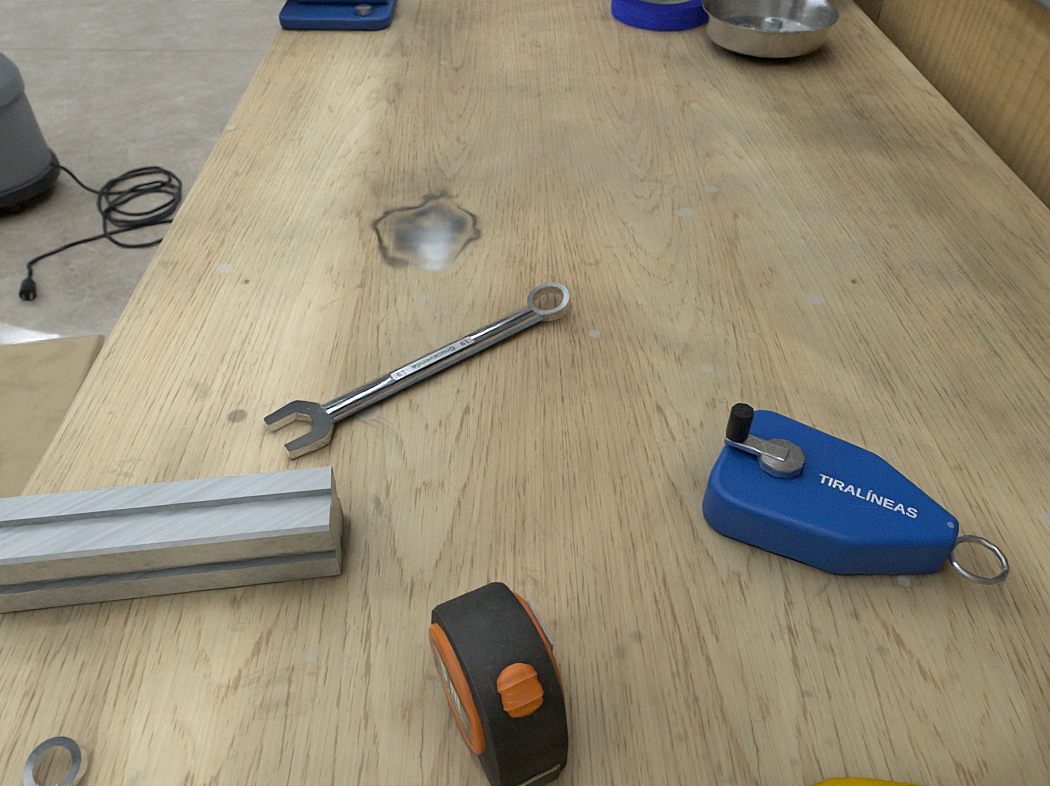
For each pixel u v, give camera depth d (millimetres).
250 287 575
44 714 349
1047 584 405
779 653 375
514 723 296
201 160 2519
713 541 421
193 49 3171
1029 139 732
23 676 361
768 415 447
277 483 393
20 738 341
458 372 513
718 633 382
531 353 528
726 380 512
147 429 472
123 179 2412
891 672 369
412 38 928
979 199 683
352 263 599
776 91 837
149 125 2688
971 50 823
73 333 1899
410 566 407
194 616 384
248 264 595
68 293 2011
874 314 564
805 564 412
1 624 379
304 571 394
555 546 417
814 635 382
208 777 331
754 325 553
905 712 356
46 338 1884
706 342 539
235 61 3092
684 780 333
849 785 317
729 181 698
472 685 295
